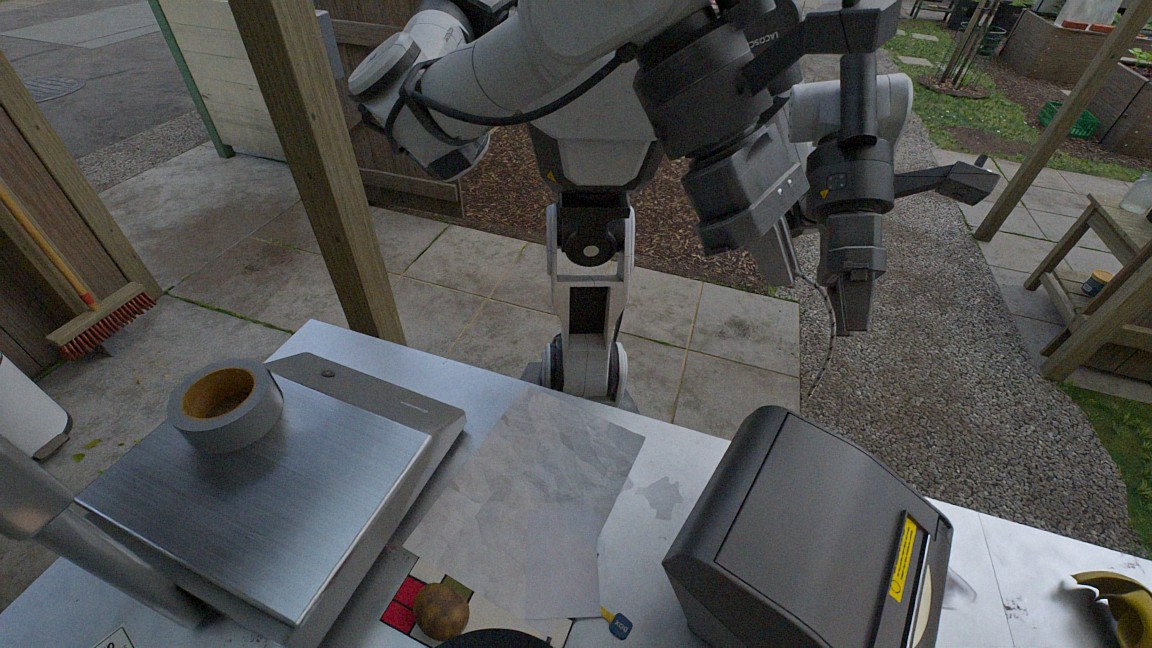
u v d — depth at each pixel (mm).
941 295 2434
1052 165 3649
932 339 2198
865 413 1881
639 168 796
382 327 1227
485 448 713
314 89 849
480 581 579
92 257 1917
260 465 567
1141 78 3750
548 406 773
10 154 1610
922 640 431
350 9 2108
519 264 2482
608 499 663
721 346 2114
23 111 1606
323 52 847
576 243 951
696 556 447
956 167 500
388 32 2106
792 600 418
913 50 5959
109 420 1725
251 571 483
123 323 2076
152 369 1901
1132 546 1512
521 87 405
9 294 1697
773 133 393
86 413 1742
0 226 1524
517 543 613
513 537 618
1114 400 1974
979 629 562
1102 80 2198
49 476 293
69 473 1573
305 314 2161
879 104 522
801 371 2027
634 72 650
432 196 2625
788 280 416
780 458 520
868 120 492
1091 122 3986
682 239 2707
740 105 347
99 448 1644
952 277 2548
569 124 707
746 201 366
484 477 677
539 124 704
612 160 771
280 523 519
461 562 594
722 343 2128
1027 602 585
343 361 824
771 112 732
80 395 1798
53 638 519
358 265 1080
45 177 1715
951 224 2943
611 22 331
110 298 1852
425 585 574
